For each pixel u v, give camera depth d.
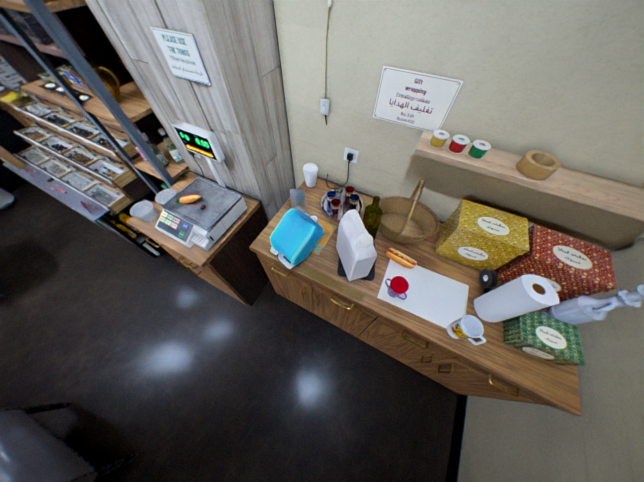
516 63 0.671
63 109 1.707
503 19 0.620
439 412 1.457
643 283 0.790
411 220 1.232
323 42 0.878
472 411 1.327
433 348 1.012
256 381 1.559
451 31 0.687
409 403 1.485
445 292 1.004
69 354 1.657
